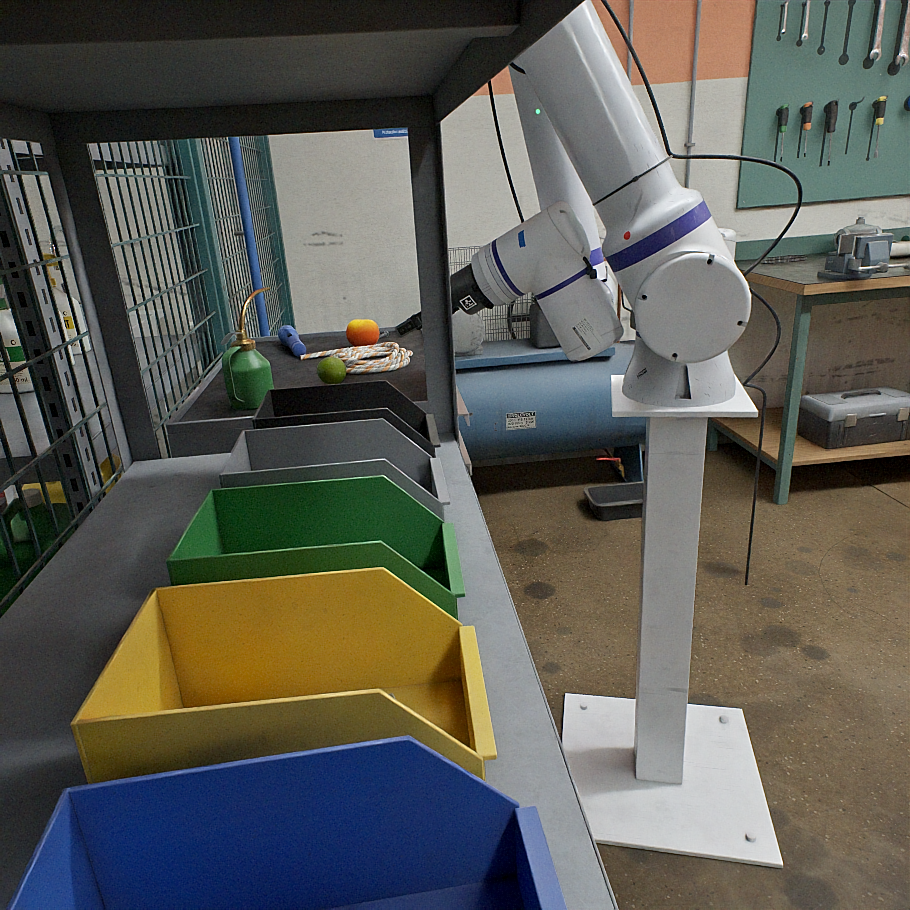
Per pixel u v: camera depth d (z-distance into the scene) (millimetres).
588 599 2345
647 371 1279
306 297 3101
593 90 981
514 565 2575
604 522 2845
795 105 3012
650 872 1439
